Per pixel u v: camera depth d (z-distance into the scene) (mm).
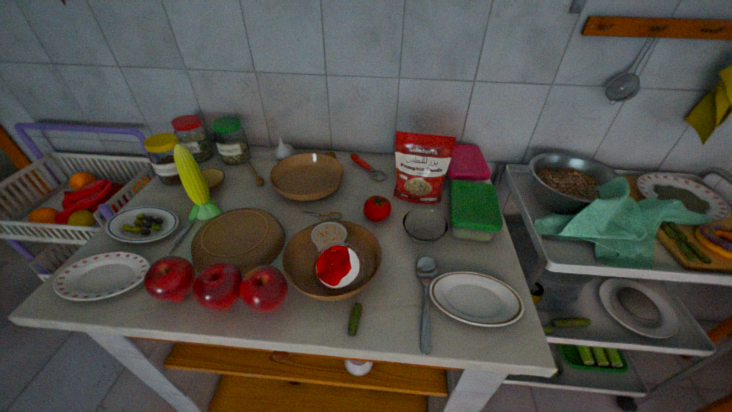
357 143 992
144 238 691
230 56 853
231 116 971
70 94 971
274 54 839
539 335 544
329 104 917
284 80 883
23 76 947
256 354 839
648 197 820
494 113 890
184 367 814
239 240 659
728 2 683
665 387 987
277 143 1019
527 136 926
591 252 723
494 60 800
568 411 1137
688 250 691
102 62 896
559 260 704
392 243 705
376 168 935
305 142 1007
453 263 663
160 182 870
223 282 529
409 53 808
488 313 570
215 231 678
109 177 1140
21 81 958
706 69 771
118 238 685
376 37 790
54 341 1313
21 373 1216
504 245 704
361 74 853
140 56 875
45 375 1212
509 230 1174
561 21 733
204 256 625
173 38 836
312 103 919
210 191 822
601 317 931
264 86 899
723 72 720
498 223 664
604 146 924
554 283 853
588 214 730
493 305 583
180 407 1005
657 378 1227
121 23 823
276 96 916
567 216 778
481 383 678
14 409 1124
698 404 1159
